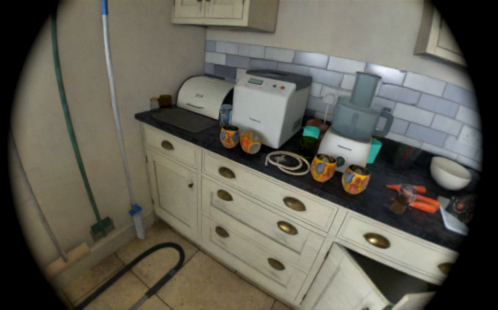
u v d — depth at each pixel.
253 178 0.916
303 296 1.018
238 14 0.958
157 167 1.329
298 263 0.951
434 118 0.929
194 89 1.320
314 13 1.065
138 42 1.069
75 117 0.921
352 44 1.026
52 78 0.777
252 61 1.352
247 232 1.066
